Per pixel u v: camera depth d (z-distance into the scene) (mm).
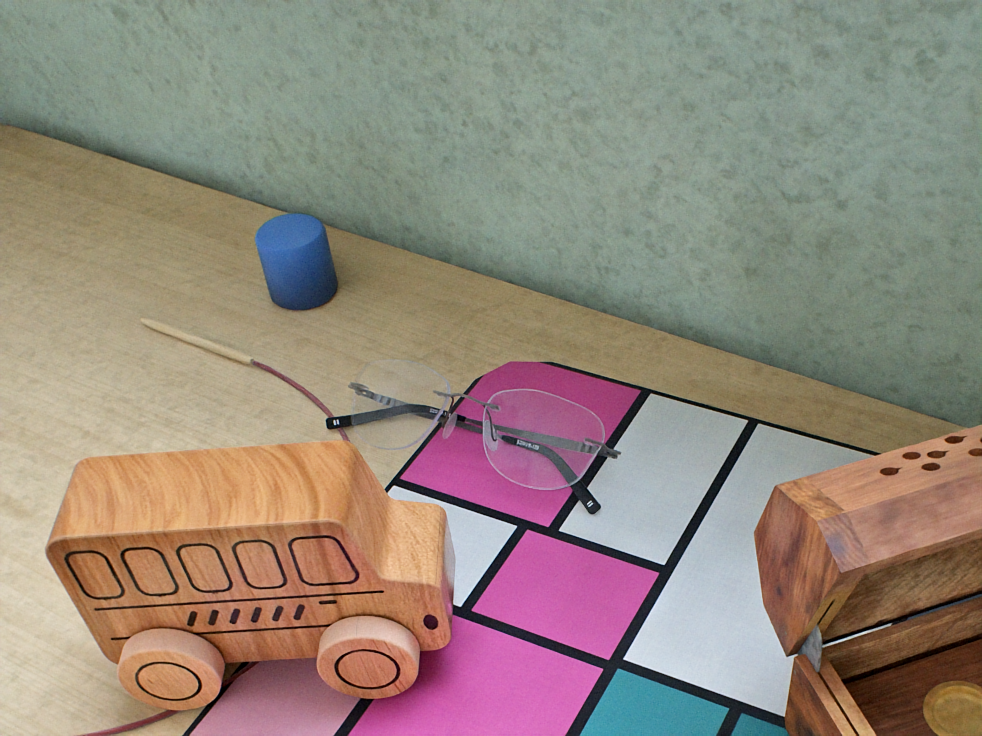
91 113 709
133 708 436
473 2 522
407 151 601
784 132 488
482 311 584
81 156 696
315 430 532
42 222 652
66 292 608
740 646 442
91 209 658
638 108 516
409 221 634
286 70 606
